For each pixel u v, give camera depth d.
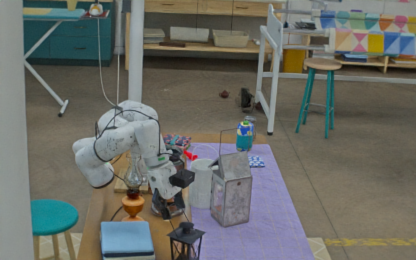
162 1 6.882
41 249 3.429
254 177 2.689
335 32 5.073
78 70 7.008
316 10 5.570
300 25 5.780
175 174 1.911
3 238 0.738
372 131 5.653
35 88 6.278
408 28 5.651
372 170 4.796
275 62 5.173
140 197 2.224
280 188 2.598
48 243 3.496
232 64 7.662
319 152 5.088
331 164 4.864
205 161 2.432
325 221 3.968
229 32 7.528
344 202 4.242
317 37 7.912
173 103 6.070
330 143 5.298
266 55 7.825
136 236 2.022
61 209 2.884
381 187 4.506
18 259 0.764
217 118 5.728
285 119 5.820
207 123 5.587
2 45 0.667
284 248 2.142
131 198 2.199
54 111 5.647
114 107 2.466
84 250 2.050
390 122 5.931
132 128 1.950
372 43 5.110
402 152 5.198
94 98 6.075
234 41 7.286
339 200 4.268
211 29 7.783
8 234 0.741
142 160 2.482
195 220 2.296
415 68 8.136
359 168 4.820
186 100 6.184
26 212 0.765
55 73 6.842
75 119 5.480
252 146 3.029
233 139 3.106
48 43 7.023
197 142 3.039
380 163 4.940
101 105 5.886
